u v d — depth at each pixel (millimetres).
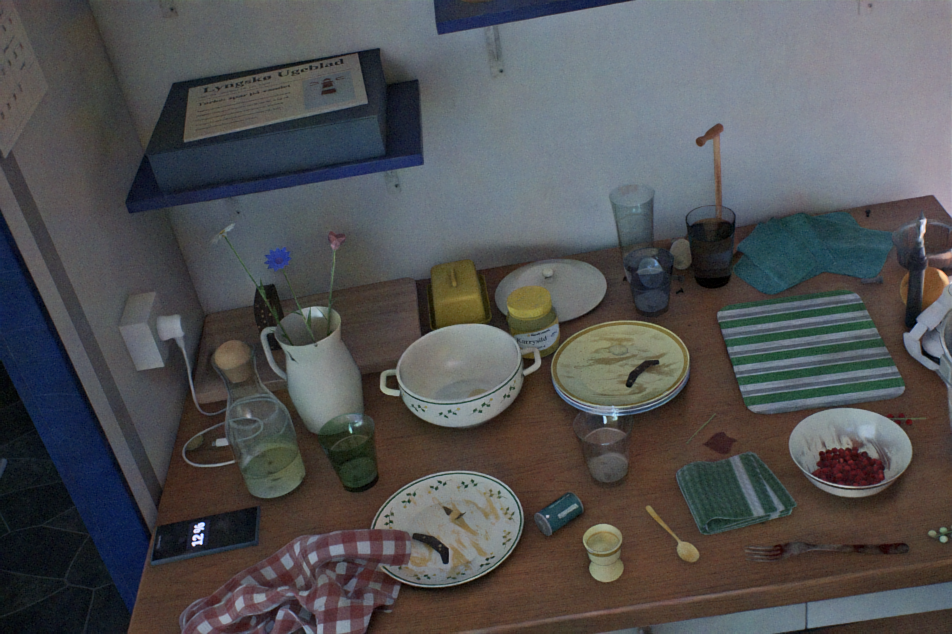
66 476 1569
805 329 1763
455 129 1921
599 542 1439
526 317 1769
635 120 1930
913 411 1586
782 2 1827
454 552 1500
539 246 2064
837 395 1630
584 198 2012
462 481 1593
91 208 1628
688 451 1591
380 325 1927
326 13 1794
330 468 1682
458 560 1487
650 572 1427
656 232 2061
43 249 1440
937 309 1582
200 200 1669
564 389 1693
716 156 1910
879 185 2031
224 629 1437
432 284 1936
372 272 2076
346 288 2038
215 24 1795
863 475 1469
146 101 1862
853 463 1498
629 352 1759
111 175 1733
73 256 1533
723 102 1921
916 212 1982
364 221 2013
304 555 1466
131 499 1598
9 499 2924
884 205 2015
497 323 1912
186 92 1795
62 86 1597
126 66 1827
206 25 1795
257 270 2059
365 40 1823
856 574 1377
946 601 1468
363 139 1639
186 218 1990
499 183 1985
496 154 1952
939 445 1526
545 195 2004
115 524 1615
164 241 1940
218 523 1612
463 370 1796
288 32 1809
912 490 1470
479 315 1903
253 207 1985
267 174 1662
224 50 1820
